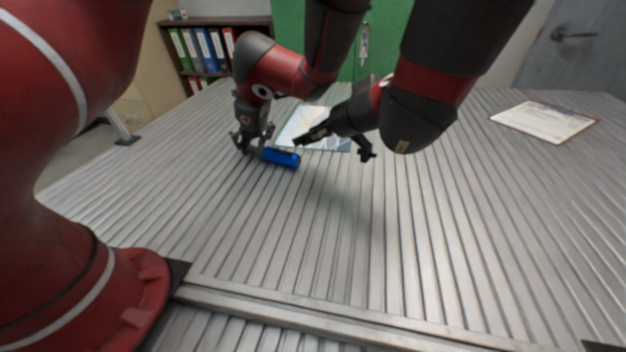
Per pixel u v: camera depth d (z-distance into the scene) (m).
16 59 0.163
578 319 0.358
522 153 0.688
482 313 0.375
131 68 0.290
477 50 0.186
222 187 0.617
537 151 0.693
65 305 0.256
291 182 0.642
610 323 0.355
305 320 0.334
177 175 0.672
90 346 0.291
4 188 0.174
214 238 0.495
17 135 0.167
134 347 0.308
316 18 0.304
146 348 0.348
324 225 0.511
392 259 0.444
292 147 0.752
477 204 0.547
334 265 0.452
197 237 0.512
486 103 0.958
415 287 0.403
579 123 0.801
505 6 0.163
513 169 0.634
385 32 1.156
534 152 0.690
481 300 0.384
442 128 0.241
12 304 0.214
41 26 0.187
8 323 0.221
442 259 0.441
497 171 0.639
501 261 0.437
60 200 0.607
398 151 0.306
